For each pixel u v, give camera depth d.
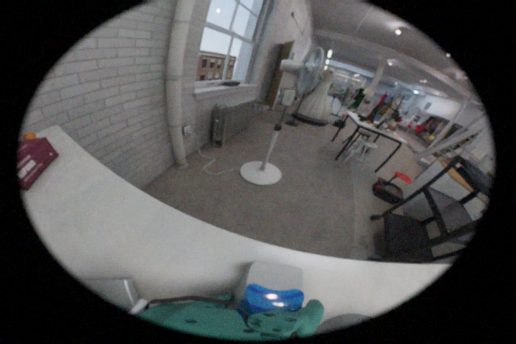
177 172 1.361
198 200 1.145
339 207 1.282
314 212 1.206
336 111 5.352
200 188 1.254
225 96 1.660
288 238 0.966
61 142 0.233
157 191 1.128
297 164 1.773
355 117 1.761
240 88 1.827
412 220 0.956
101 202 0.154
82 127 0.471
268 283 0.087
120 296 0.053
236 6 0.802
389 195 1.334
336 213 1.216
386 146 3.108
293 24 1.815
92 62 0.318
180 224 0.165
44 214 0.091
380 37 2.383
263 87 2.585
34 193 0.104
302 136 2.485
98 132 0.579
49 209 0.102
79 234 0.100
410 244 0.720
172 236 0.147
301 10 1.598
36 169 0.127
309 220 1.128
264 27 1.376
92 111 0.484
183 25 0.468
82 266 0.068
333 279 0.117
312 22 2.702
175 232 0.153
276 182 1.447
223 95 1.609
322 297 0.095
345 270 0.128
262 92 2.690
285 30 1.751
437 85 3.802
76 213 0.122
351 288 0.102
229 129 1.750
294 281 0.092
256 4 1.047
